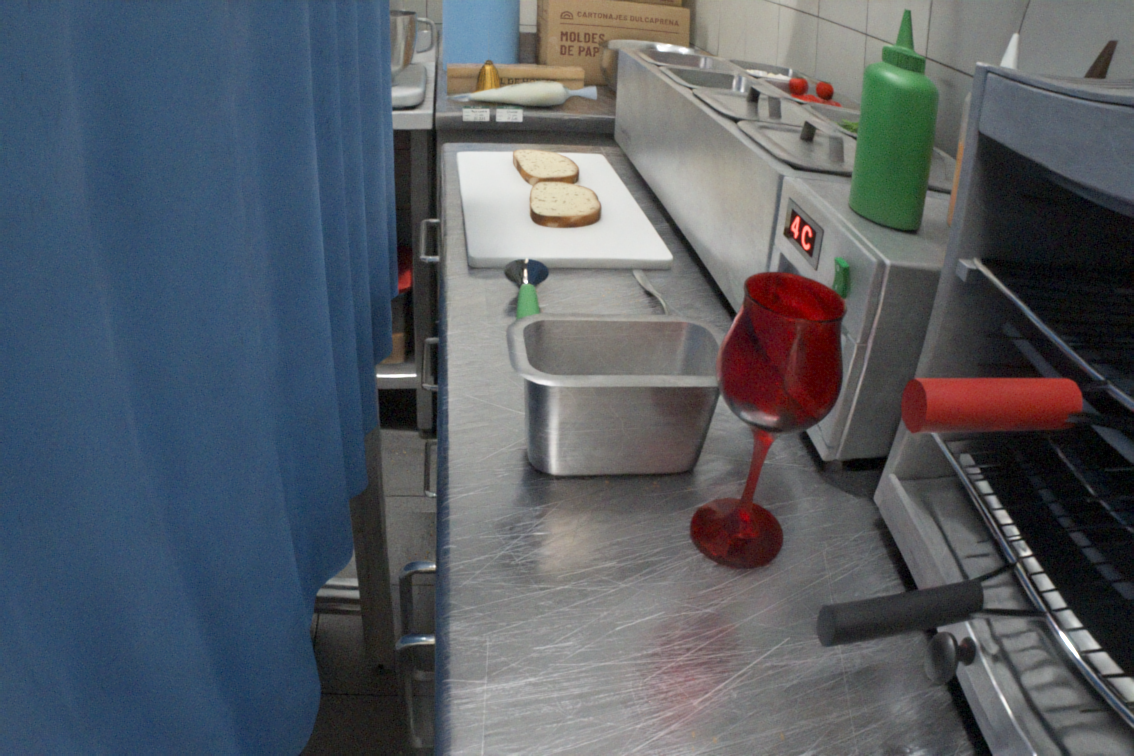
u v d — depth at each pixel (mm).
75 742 203
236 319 366
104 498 250
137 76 258
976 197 407
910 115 506
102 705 260
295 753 515
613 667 470
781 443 660
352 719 1418
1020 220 412
